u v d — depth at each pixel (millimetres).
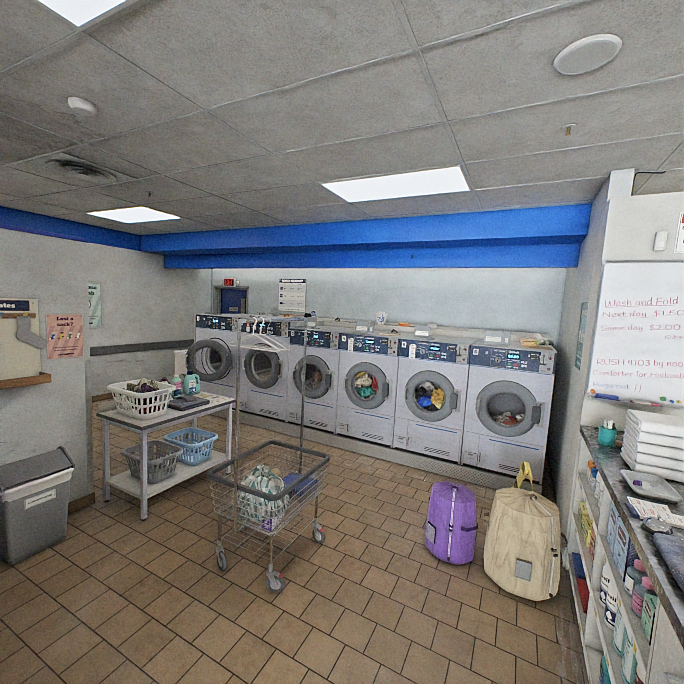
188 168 2903
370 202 3574
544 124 1962
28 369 2548
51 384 2697
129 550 2519
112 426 4827
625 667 1359
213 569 2378
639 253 2251
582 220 3305
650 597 1242
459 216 3796
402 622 2054
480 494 3526
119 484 3003
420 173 2730
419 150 2351
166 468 3084
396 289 5852
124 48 1535
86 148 2621
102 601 2099
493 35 1355
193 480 3510
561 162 2435
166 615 2026
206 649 1843
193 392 3680
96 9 1329
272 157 2588
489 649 1923
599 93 1669
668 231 2182
